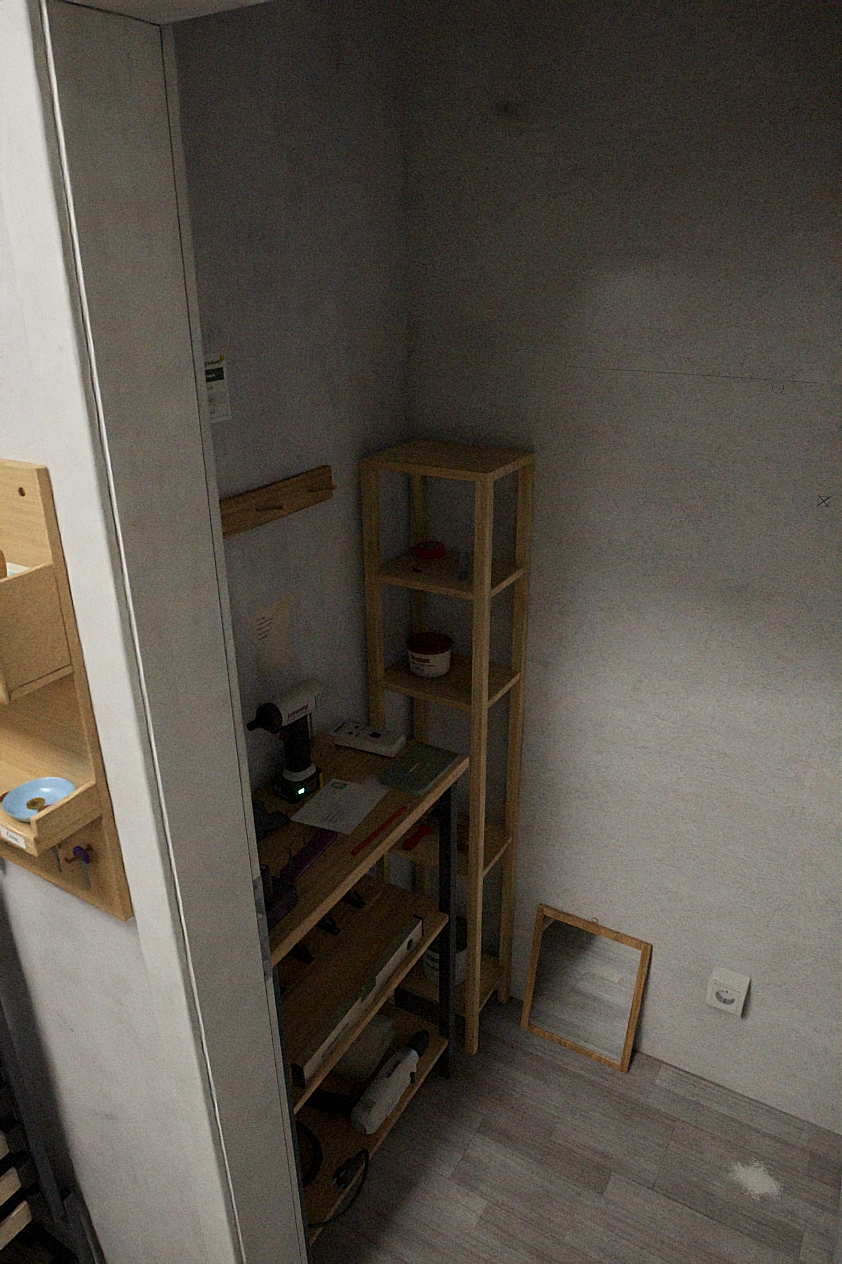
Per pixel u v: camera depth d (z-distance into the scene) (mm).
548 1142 1848
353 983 1616
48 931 1114
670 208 1363
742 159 1285
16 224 648
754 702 1594
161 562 787
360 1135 1723
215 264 1219
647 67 1305
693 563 1559
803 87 1210
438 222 1574
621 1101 1938
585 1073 2009
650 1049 2045
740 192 1303
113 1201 1380
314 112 1329
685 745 1702
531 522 1685
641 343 1465
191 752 876
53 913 1085
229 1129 1080
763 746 1616
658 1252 1627
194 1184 1137
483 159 1488
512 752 1894
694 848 1777
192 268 759
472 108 1465
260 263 1298
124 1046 1123
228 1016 1028
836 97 1194
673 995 1947
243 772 975
